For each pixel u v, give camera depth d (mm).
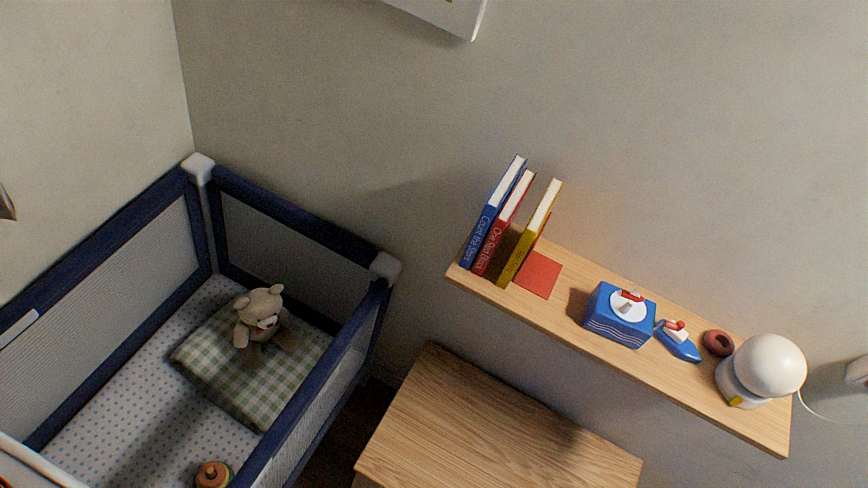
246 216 1616
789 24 732
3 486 917
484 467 1465
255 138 1410
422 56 1023
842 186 841
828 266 939
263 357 1692
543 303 1083
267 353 1702
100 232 1312
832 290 965
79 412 1578
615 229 1090
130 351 1695
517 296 1080
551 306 1082
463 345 1625
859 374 1013
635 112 912
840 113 776
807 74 762
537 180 1094
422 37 996
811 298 995
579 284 1128
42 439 1499
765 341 968
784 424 1025
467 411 1547
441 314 1568
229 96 1345
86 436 1543
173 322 1789
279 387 1640
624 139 953
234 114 1383
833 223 885
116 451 1535
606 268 1169
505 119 1033
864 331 992
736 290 1058
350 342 1288
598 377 1434
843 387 1098
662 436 1481
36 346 1302
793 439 1262
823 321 1016
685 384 1036
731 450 1390
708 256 1035
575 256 1171
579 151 1008
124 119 1268
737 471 1437
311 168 1389
